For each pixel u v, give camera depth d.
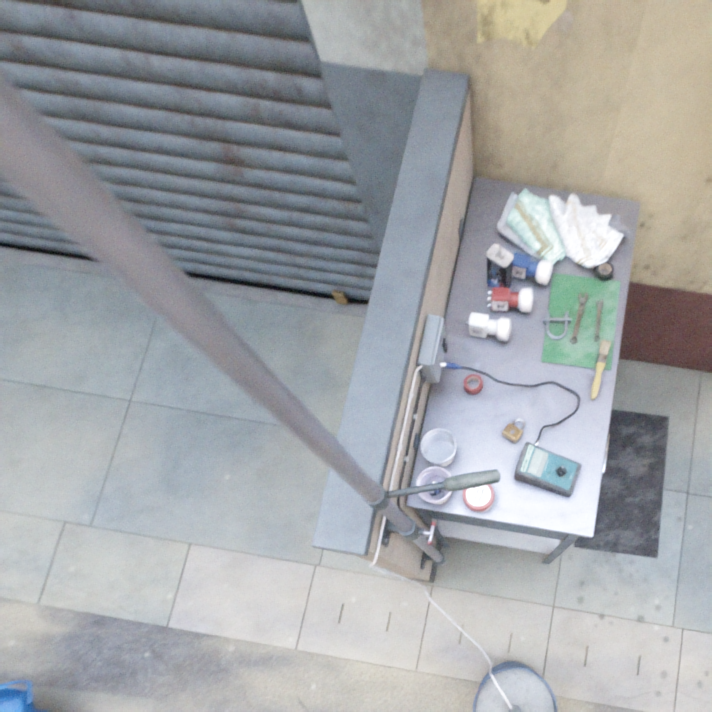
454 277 1.252
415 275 0.985
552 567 1.914
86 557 1.915
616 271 1.256
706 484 1.972
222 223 1.770
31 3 1.154
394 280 0.983
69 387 2.032
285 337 2.073
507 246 1.267
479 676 1.845
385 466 0.932
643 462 1.983
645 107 1.074
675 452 1.994
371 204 1.471
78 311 2.090
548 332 1.216
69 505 1.949
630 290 1.649
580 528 1.145
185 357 2.056
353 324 2.084
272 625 1.874
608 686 1.840
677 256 1.471
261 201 1.633
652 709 1.827
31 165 0.179
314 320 2.086
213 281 2.115
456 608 1.887
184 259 2.022
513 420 1.188
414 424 1.087
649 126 1.113
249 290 2.109
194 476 1.971
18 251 2.137
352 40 1.043
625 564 1.917
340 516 0.902
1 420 2.008
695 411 2.024
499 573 1.910
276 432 2.003
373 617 1.880
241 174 1.537
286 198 1.603
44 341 2.066
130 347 2.063
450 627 1.875
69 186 0.192
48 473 1.971
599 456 1.174
